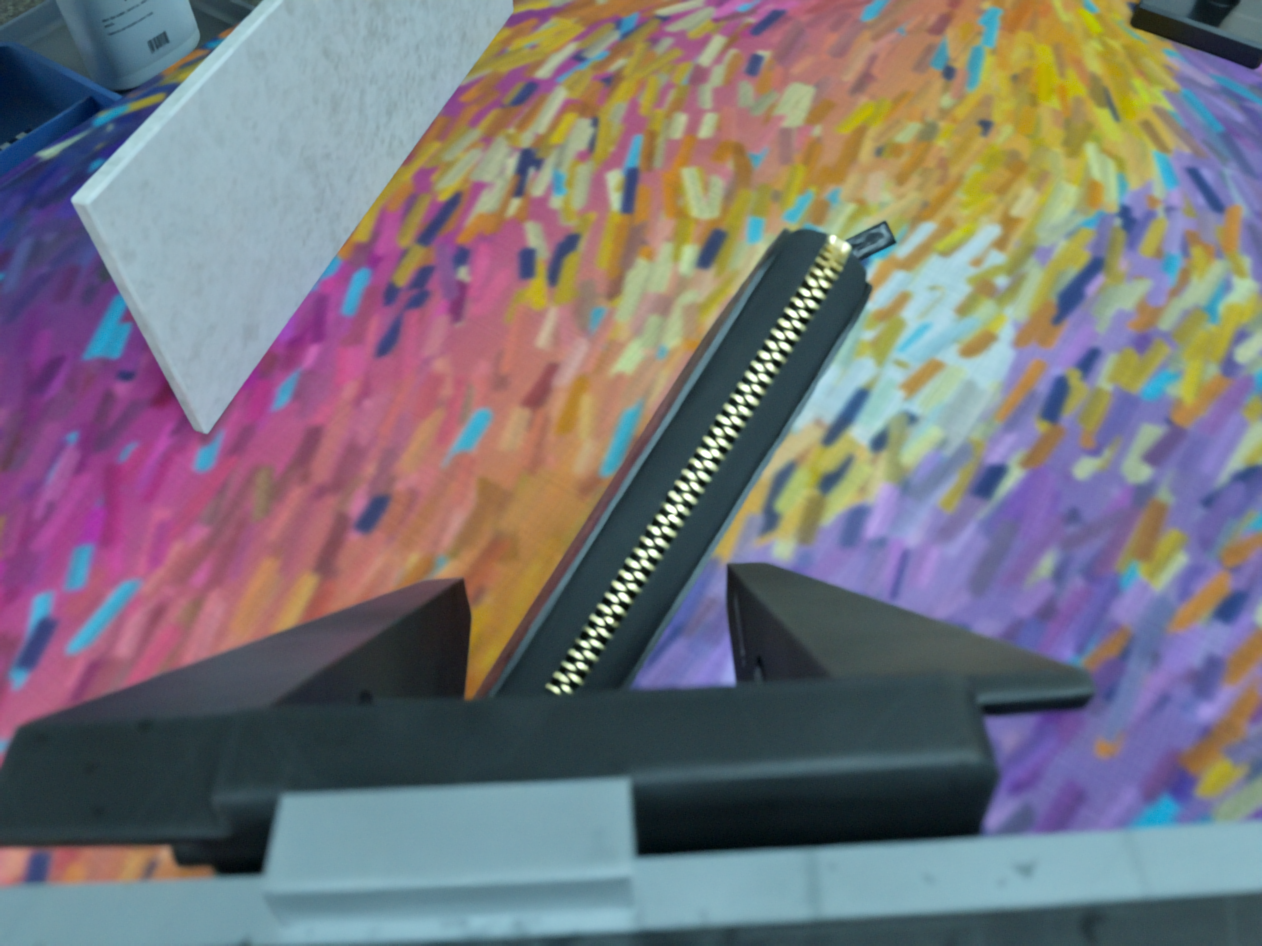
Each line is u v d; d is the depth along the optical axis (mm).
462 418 352
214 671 98
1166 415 353
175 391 331
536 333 373
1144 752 286
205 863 76
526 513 330
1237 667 301
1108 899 66
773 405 163
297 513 330
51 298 383
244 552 322
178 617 309
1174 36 475
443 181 419
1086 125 442
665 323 376
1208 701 295
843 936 65
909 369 364
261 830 71
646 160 427
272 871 65
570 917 67
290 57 333
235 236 332
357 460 342
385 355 367
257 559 321
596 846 65
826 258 167
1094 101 451
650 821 72
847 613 112
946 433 348
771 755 69
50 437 347
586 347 369
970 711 71
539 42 474
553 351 368
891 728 70
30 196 415
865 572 318
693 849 75
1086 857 68
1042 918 65
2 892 69
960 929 65
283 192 351
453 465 341
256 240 343
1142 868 68
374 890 64
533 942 65
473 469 340
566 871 64
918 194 416
